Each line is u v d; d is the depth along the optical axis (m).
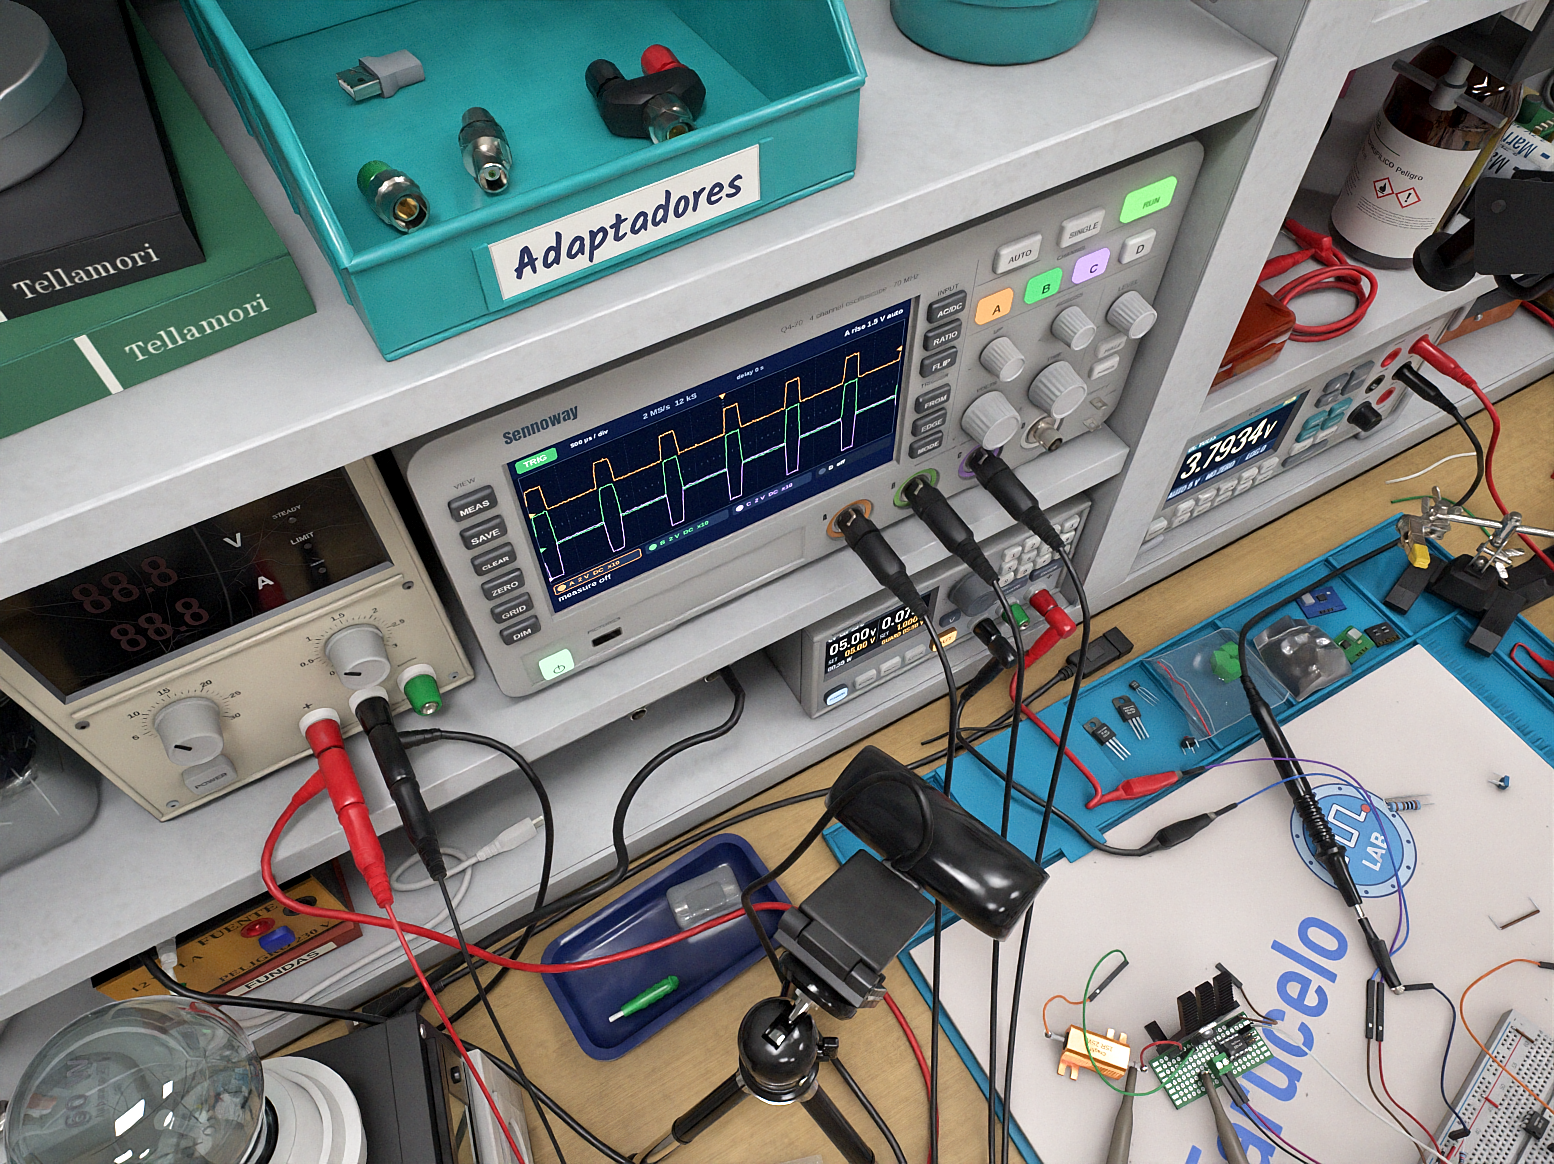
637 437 0.369
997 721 0.616
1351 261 0.603
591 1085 0.515
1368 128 0.673
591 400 0.342
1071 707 0.479
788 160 0.313
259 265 0.283
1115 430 0.533
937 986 0.488
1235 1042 0.503
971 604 0.558
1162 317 0.471
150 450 0.274
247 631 0.367
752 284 0.321
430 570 0.492
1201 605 0.664
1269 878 0.559
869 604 0.536
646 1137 0.502
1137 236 0.424
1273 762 0.596
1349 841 0.569
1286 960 0.535
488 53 0.371
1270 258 0.605
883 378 0.414
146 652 0.354
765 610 0.477
